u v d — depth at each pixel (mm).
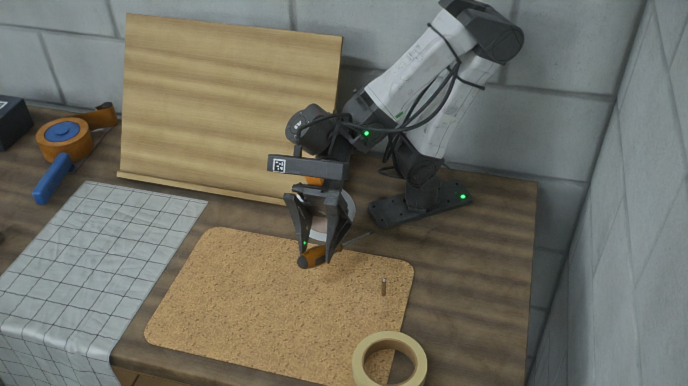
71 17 1357
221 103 1232
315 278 1098
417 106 1268
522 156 1278
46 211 1249
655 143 824
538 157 1269
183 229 1200
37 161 1371
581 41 1092
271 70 1195
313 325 1023
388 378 950
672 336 634
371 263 1121
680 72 762
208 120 1245
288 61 1184
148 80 1261
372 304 1052
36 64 1475
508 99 1202
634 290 818
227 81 1221
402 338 972
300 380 951
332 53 1161
